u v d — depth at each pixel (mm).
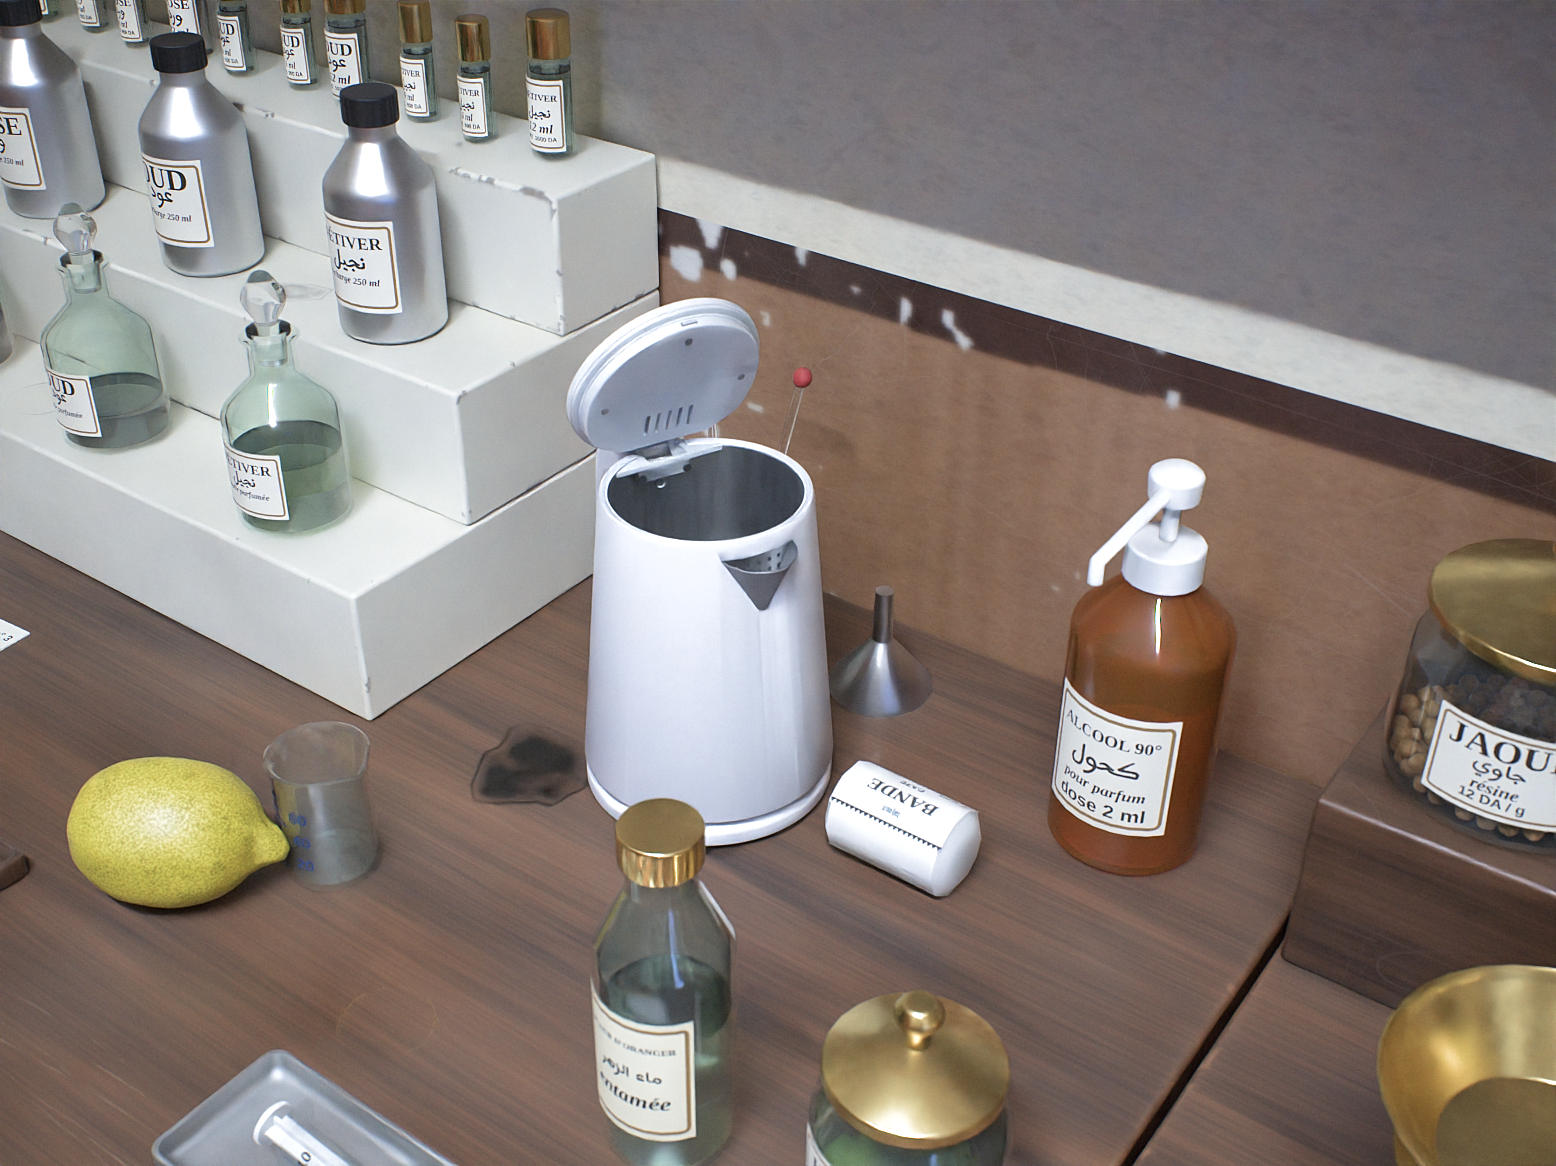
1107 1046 790
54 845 895
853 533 1073
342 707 995
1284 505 889
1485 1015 630
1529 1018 631
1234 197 832
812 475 1072
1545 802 731
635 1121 708
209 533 994
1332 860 792
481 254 1020
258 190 1117
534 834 906
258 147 1098
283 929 846
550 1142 742
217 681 1014
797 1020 801
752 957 834
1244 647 941
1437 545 849
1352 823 777
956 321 958
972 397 975
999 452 980
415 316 993
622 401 842
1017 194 901
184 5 1142
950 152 914
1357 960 809
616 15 1005
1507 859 750
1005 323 940
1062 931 851
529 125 1007
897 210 949
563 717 989
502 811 921
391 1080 769
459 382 963
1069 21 842
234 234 1069
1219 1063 783
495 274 1021
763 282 1027
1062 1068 779
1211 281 859
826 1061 662
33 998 807
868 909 862
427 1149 721
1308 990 820
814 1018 802
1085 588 987
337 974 822
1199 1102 764
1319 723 934
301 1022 797
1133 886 878
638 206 1028
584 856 892
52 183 1141
